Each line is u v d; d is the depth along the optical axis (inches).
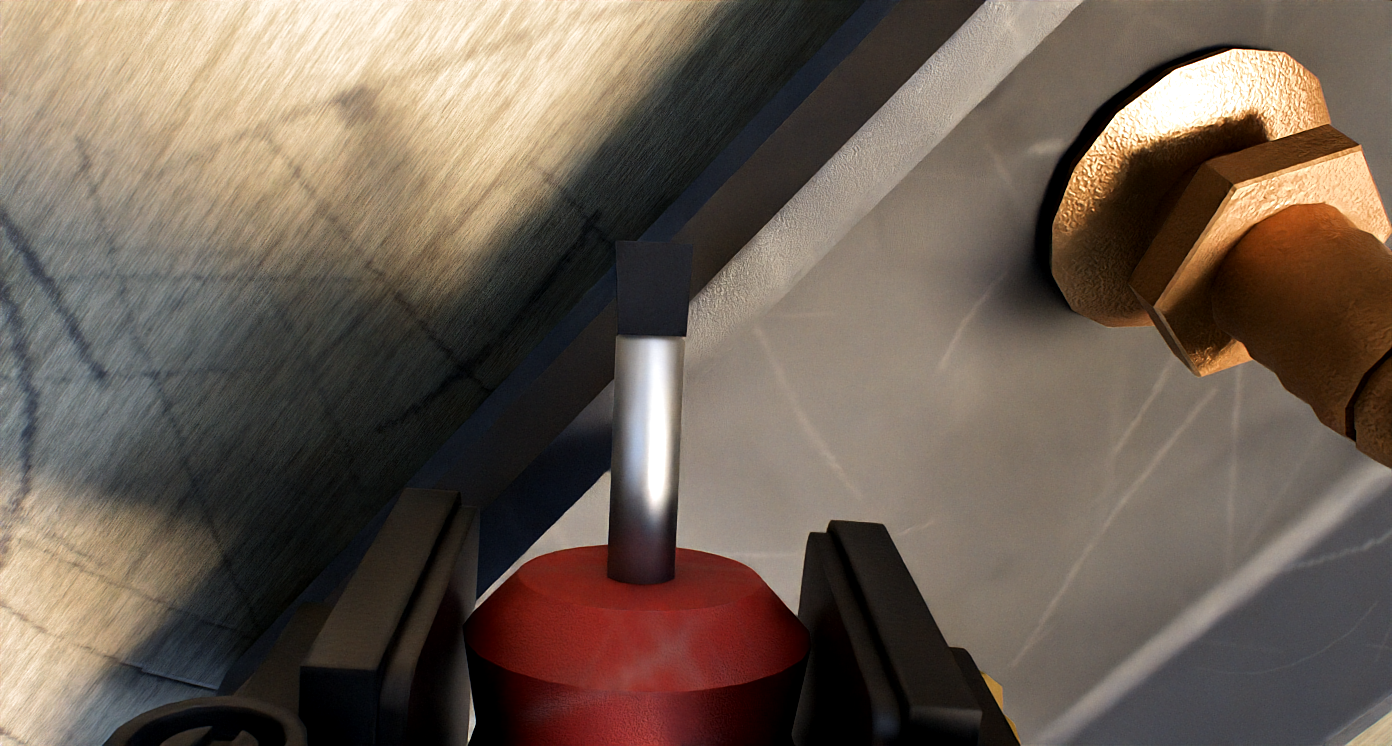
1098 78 6.45
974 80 4.66
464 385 6.51
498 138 5.71
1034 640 9.56
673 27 5.65
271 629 6.83
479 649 4.13
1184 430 8.54
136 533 6.41
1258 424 8.77
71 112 5.04
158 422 6.05
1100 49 6.34
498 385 6.58
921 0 4.76
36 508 6.13
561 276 6.28
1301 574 9.78
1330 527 9.73
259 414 6.21
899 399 7.45
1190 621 10.07
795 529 7.87
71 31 4.86
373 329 6.12
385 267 5.93
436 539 4.17
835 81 4.90
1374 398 5.52
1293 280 5.96
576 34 5.52
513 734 4.04
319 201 5.62
